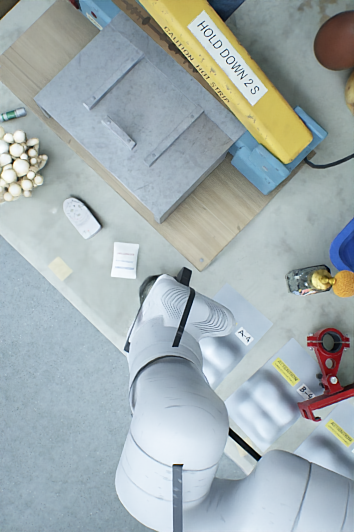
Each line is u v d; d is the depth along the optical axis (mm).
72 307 1575
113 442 1554
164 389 366
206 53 647
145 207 823
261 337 823
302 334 825
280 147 696
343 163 838
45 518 1543
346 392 777
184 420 343
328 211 834
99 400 1561
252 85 669
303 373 820
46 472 1550
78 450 1553
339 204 835
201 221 822
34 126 842
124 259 817
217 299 826
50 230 833
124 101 760
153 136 758
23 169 732
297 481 337
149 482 351
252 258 830
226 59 655
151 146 757
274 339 824
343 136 840
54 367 1566
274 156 706
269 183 759
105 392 1562
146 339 500
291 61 847
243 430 815
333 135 841
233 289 827
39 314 1574
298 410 811
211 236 820
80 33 837
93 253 831
